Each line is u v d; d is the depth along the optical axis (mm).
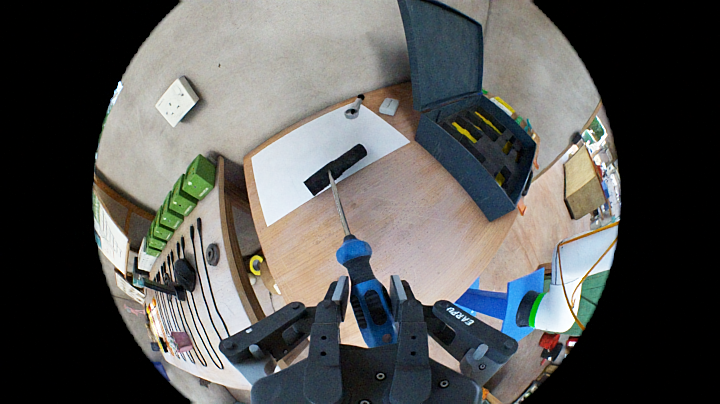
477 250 216
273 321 53
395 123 366
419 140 319
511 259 792
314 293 218
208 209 242
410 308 67
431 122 254
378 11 197
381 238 249
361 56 329
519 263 751
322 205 285
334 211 278
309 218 276
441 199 267
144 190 137
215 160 313
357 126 370
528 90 310
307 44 233
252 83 242
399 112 387
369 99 428
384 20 230
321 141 359
